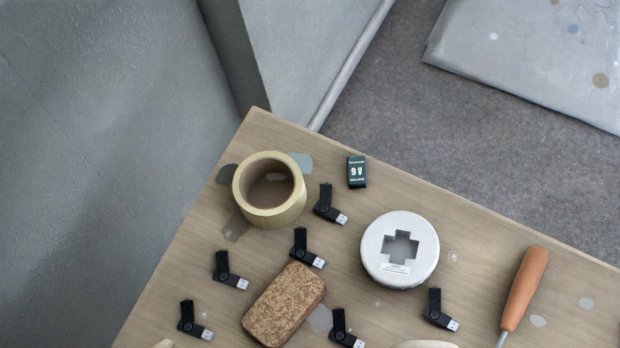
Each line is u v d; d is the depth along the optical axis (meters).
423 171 2.097
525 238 1.221
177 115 1.630
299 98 1.932
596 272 1.206
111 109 1.396
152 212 1.717
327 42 1.935
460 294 1.200
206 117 1.756
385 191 1.243
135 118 1.485
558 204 2.070
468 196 2.078
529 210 2.066
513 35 2.182
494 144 2.114
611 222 2.056
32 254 1.361
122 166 1.518
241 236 1.228
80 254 1.513
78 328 1.628
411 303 1.198
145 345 1.187
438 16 2.215
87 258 1.544
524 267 1.179
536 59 2.161
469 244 1.220
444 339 1.184
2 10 1.031
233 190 1.193
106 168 1.468
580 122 2.128
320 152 1.261
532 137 2.118
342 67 2.111
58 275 1.470
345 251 1.219
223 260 1.207
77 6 1.177
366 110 2.144
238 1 1.431
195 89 1.652
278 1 1.583
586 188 2.080
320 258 1.217
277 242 1.224
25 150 1.219
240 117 1.921
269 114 1.279
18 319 1.404
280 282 1.180
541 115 2.134
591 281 1.203
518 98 2.147
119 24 1.301
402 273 1.173
